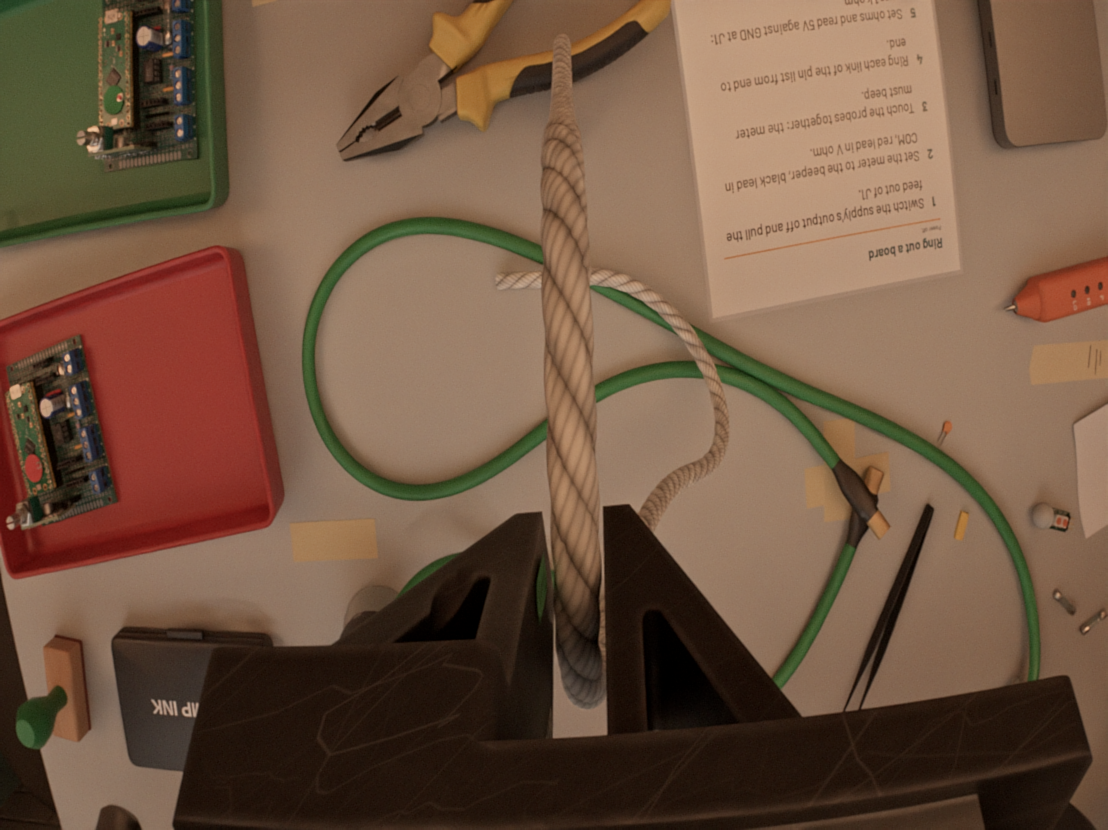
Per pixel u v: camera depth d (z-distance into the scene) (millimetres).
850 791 68
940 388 451
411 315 448
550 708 120
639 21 406
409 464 459
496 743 75
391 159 436
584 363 116
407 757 75
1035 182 433
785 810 68
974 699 71
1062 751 66
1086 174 432
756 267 442
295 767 75
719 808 68
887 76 427
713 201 437
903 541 463
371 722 77
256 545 466
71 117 429
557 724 480
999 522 454
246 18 426
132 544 447
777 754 71
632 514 124
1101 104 407
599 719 479
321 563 467
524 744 74
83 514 461
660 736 73
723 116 431
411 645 82
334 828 71
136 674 463
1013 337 446
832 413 453
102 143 399
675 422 454
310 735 77
